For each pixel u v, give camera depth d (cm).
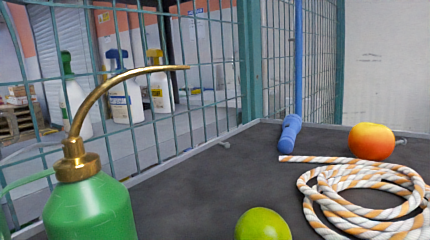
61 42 423.3
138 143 57.5
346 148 49.1
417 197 27.6
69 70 61.9
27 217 36.2
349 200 31.8
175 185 39.2
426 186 31.0
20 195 35.9
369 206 30.0
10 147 61.3
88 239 19.8
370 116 178.5
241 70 73.5
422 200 28.3
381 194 32.3
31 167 46.8
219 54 243.4
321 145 51.7
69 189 20.3
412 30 150.9
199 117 79.7
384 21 158.6
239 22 70.3
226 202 33.6
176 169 45.1
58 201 20.0
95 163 21.5
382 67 166.4
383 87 169.0
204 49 252.8
